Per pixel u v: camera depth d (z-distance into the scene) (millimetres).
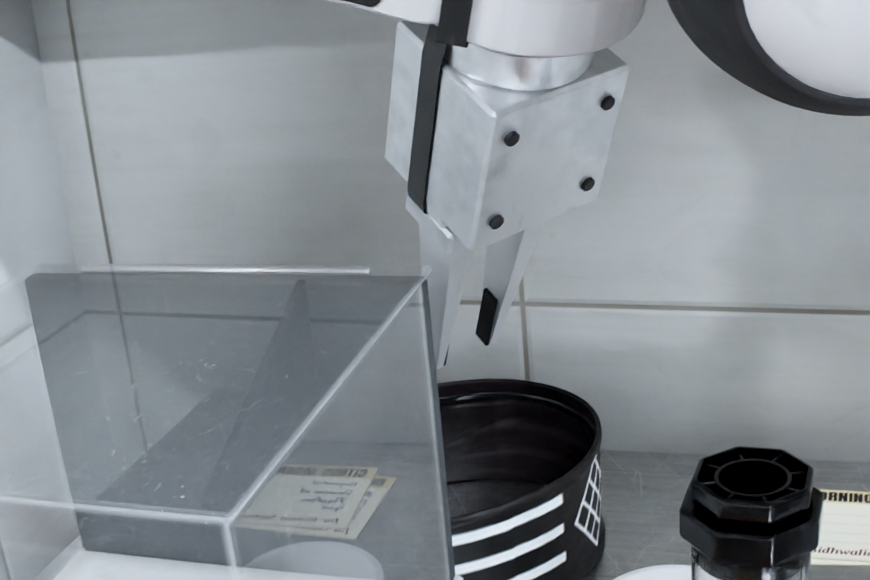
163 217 850
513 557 624
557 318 782
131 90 824
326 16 761
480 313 581
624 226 747
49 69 839
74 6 816
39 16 827
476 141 442
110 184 855
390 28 751
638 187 736
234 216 832
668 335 762
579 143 467
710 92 702
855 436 744
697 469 479
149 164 839
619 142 730
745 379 755
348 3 420
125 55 816
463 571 614
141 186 848
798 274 722
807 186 702
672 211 734
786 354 741
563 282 772
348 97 776
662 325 761
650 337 766
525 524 623
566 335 784
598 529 681
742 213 720
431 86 453
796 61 287
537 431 754
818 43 280
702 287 744
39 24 830
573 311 777
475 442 770
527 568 631
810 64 286
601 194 745
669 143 720
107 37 816
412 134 481
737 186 716
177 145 827
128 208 857
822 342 731
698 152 717
